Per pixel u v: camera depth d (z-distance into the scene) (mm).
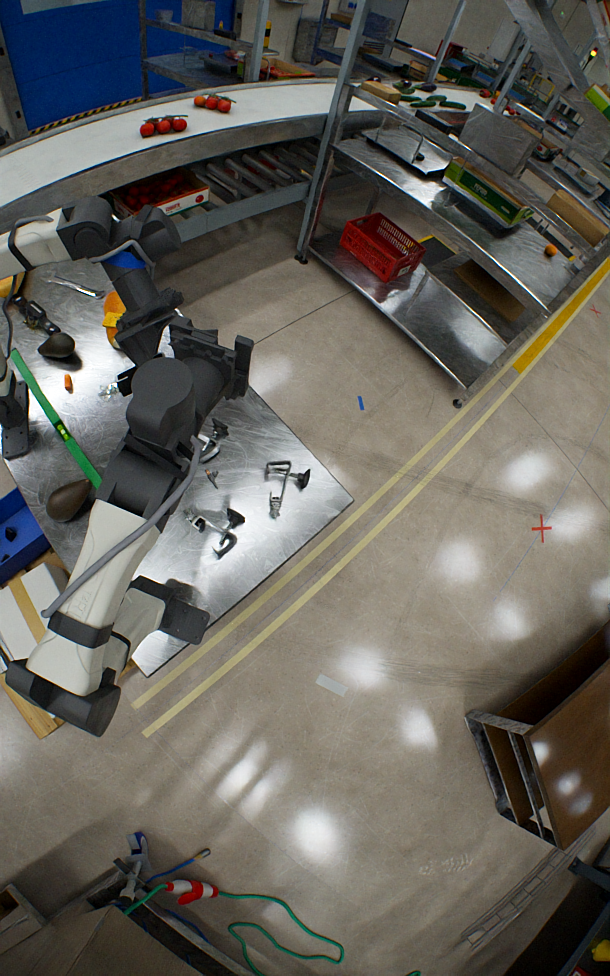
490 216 1453
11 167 986
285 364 1928
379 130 1471
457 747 1411
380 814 1260
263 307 2042
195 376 417
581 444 2158
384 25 1984
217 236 2206
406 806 1286
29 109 2218
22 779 1059
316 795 1261
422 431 1936
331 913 1051
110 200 1453
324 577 1591
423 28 3798
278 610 1512
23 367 782
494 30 4339
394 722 1419
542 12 712
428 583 1660
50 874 920
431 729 1427
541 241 1534
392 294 2058
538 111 3788
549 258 1482
